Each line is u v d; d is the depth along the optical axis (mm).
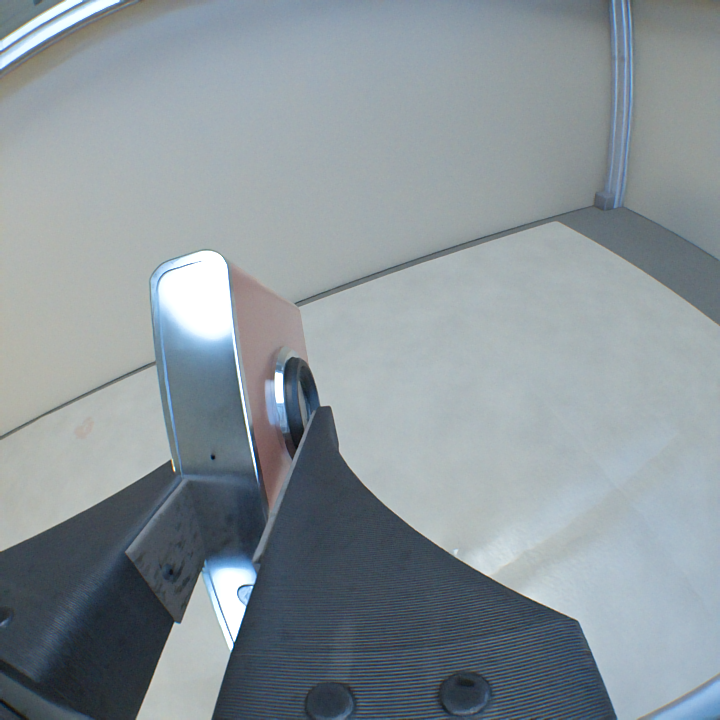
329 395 474
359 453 404
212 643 266
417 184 584
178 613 52
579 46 483
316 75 422
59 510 395
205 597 303
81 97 316
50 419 542
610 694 173
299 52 393
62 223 404
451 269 632
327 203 552
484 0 398
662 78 453
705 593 199
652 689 160
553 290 545
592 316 488
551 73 512
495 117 545
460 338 504
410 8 388
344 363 511
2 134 285
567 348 454
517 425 389
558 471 337
